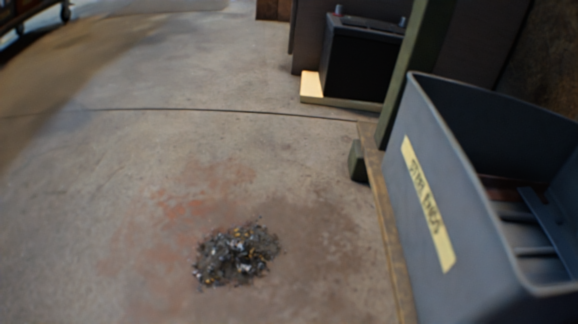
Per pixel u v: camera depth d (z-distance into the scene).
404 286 0.273
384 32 0.495
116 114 0.513
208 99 0.576
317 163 0.475
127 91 0.579
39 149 0.421
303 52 0.653
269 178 0.438
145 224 0.353
